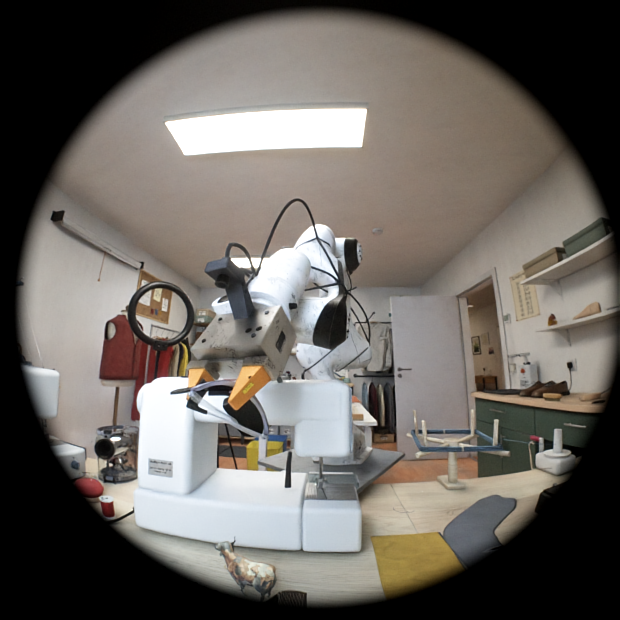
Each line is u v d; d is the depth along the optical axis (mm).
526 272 1774
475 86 1190
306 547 385
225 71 1162
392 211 2411
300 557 378
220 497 424
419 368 3125
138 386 2861
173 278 3880
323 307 483
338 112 1382
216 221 2588
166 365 2922
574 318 1435
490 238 2556
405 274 4036
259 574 269
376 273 4004
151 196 2147
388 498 591
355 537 386
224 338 325
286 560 369
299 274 449
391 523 480
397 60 1108
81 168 1708
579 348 1503
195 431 463
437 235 2830
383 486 661
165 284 1791
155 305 3424
